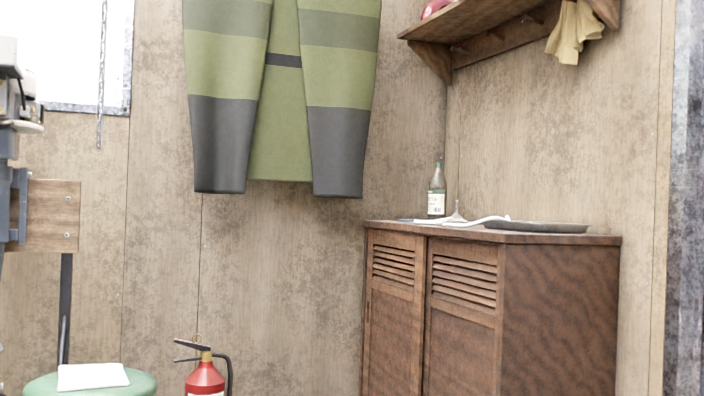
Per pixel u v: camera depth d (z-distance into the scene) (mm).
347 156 2106
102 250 2026
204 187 1963
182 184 2109
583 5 1636
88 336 2014
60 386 1438
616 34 1618
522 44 1973
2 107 1472
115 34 2072
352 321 2319
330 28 2116
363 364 2266
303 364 2257
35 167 1958
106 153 2028
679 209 1417
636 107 1546
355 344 2324
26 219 1688
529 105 1949
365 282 2270
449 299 1753
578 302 1533
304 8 2092
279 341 2226
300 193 2248
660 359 1451
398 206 2378
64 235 1731
